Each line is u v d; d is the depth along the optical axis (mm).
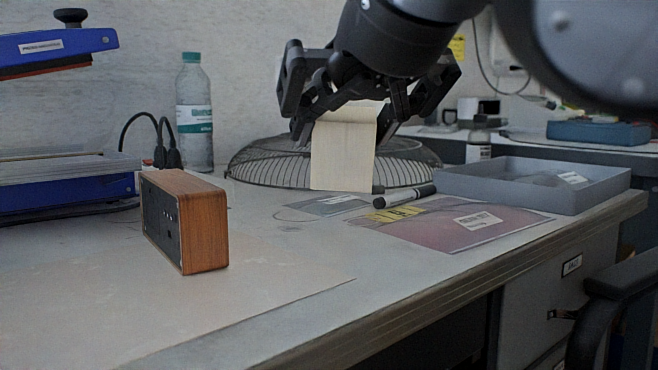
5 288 387
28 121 820
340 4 1254
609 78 150
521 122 1299
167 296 373
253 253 471
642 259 674
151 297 371
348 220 587
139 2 915
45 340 307
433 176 754
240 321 334
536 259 519
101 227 565
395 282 405
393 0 269
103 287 390
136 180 799
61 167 501
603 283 605
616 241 779
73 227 565
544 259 533
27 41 600
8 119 800
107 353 292
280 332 321
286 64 342
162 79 965
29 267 433
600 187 671
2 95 790
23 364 280
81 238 523
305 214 625
